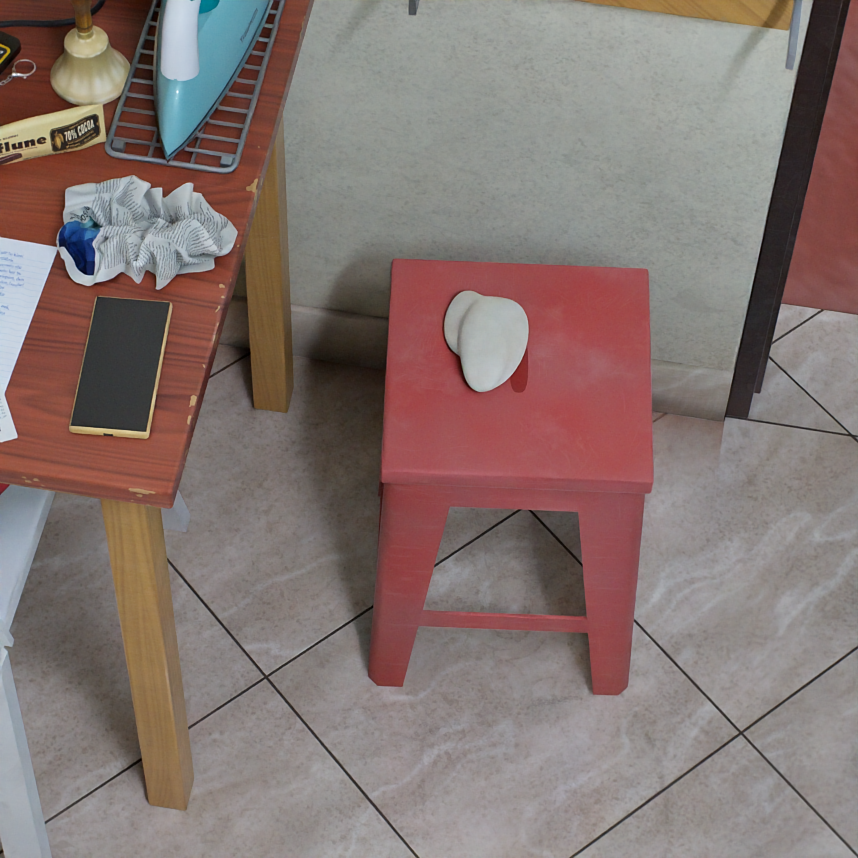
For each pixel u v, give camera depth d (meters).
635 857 2.836
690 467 3.148
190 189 2.382
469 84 2.767
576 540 3.081
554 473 2.597
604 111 2.765
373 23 2.713
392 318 2.709
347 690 2.951
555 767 2.899
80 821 2.845
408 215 2.974
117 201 2.363
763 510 3.113
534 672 2.971
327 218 3.006
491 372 2.632
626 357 2.686
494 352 2.646
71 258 2.337
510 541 3.077
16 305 2.330
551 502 2.645
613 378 2.669
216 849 2.829
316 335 3.187
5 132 2.380
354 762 2.897
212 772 2.885
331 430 3.167
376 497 3.110
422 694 2.951
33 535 2.563
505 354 2.650
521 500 2.644
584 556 2.721
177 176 2.427
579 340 2.698
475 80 2.760
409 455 2.605
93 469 2.227
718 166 2.806
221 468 3.130
